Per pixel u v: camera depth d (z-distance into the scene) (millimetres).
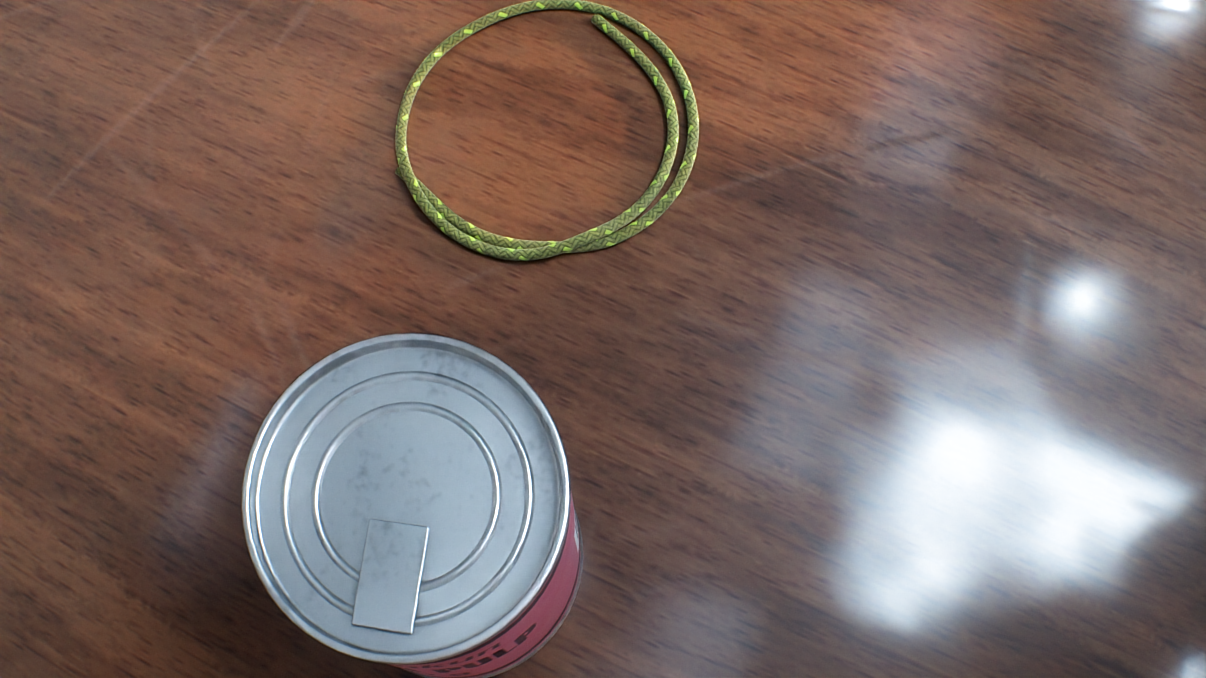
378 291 368
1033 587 336
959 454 350
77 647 330
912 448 350
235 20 403
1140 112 390
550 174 381
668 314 365
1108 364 359
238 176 382
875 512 344
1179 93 392
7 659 328
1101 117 389
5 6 408
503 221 376
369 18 402
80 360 361
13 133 389
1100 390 356
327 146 385
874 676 328
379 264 371
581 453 350
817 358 360
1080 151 384
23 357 361
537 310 365
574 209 377
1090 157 383
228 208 378
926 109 389
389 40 399
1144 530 341
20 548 340
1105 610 333
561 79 393
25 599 335
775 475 348
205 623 333
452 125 387
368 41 399
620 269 370
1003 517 343
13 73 398
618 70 394
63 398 356
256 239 374
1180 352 360
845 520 343
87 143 387
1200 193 379
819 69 394
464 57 396
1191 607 333
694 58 396
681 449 351
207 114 390
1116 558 338
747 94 391
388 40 399
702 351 361
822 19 401
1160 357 359
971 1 404
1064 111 389
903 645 331
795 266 370
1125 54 398
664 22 401
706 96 391
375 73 395
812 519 343
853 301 366
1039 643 330
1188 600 333
